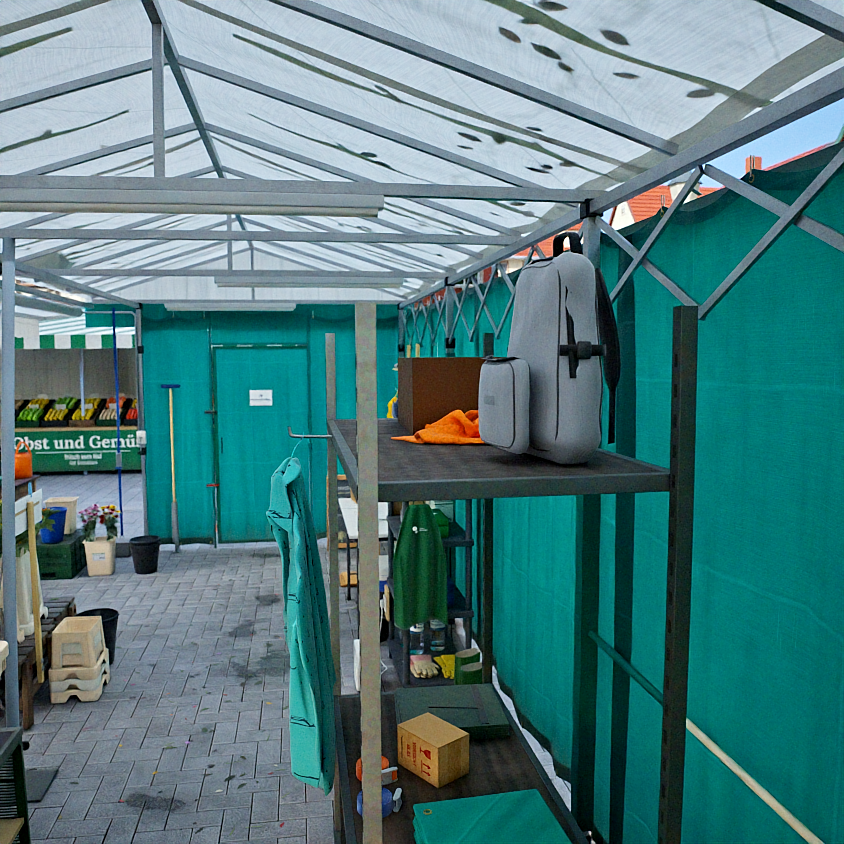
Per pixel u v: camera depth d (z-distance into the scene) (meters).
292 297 7.242
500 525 4.013
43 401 12.198
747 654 1.789
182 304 6.891
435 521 3.792
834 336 1.485
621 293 2.398
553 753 3.225
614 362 1.380
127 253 5.448
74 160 3.236
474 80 2.086
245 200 2.324
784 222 1.502
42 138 2.869
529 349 1.416
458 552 5.172
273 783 3.185
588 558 2.598
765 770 1.725
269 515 2.006
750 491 1.769
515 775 2.011
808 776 1.580
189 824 2.888
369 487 1.147
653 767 2.307
